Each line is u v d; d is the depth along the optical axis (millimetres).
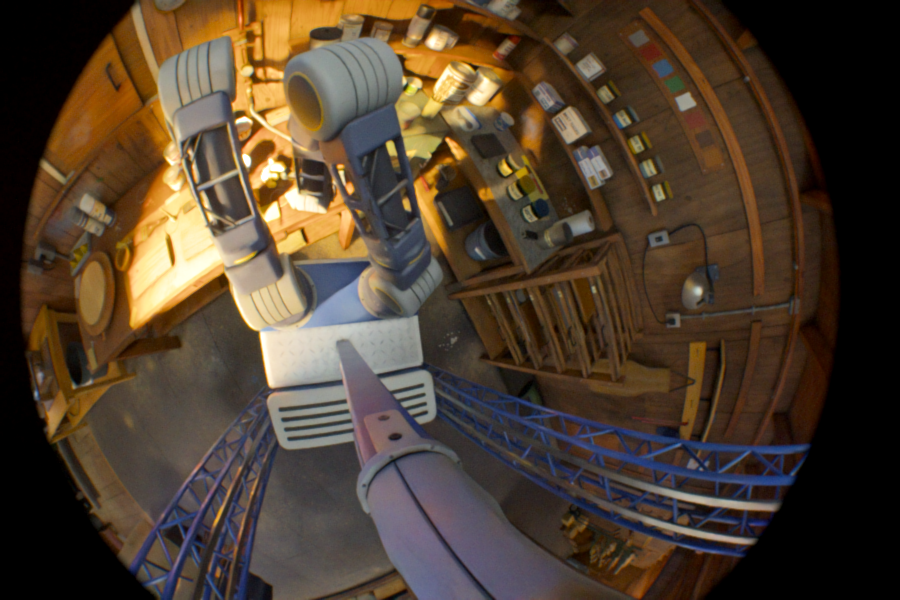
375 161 217
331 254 1519
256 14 200
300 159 318
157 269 410
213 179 175
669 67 271
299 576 815
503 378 1976
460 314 1899
